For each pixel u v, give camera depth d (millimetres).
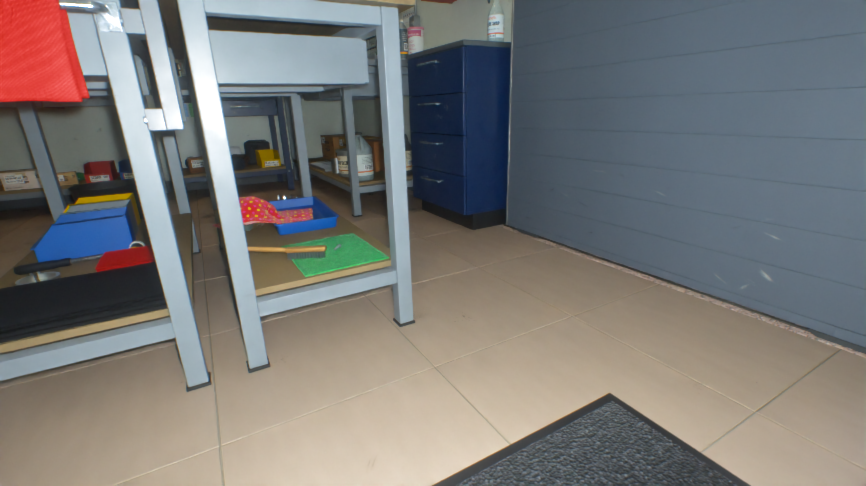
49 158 1607
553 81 1749
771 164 1135
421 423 853
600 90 1560
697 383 948
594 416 849
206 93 841
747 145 1176
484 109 2014
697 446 776
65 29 672
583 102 1636
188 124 3466
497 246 1915
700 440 789
